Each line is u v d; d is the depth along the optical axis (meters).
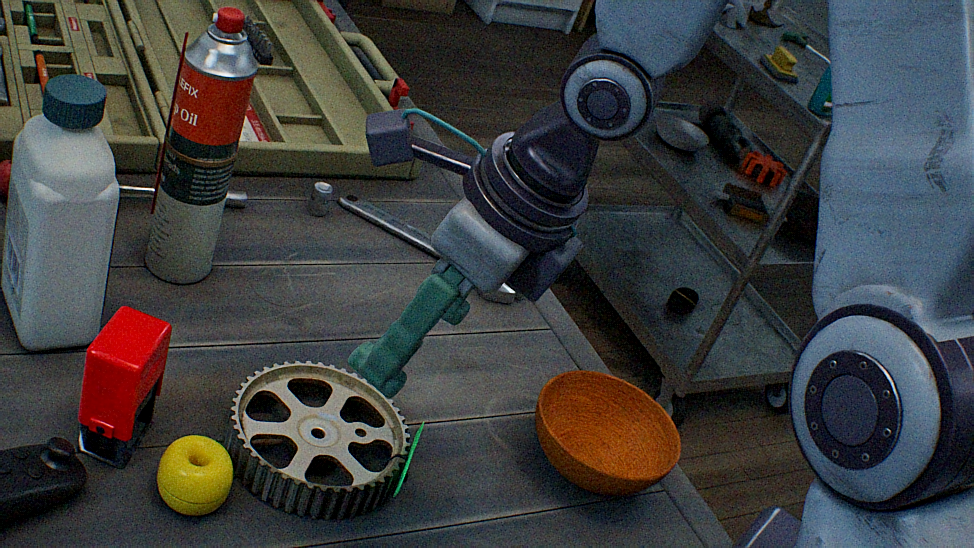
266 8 1.380
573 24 4.404
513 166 0.581
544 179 0.569
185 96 0.795
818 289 0.418
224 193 0.857
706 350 2.254
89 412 0.684
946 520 0.389
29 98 0.985
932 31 0.370
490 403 0.894
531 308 1.027
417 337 0.621
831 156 0.409
